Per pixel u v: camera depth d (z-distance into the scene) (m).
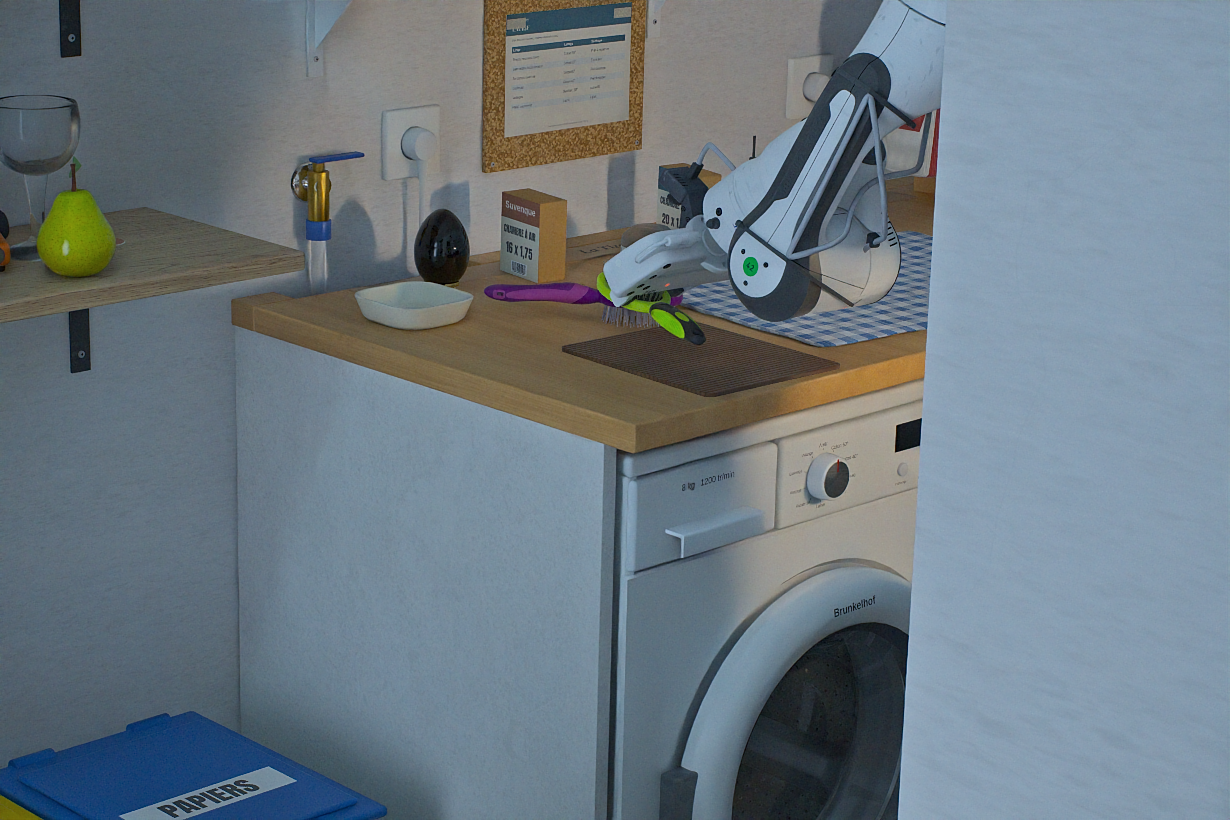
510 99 3.228
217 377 3.021
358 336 2.863
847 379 2.781
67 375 2.878
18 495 2.867
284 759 2.889
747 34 3.512
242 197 2.991
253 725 3.133
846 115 2.373
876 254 2.478
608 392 2.676
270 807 2.754
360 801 2.790
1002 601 0.661
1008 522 0.655
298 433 2.967
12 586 2.887
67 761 2.852
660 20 3.386
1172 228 0.606
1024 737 0.664
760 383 2.709
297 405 2.960
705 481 2.713
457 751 2.863
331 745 3.027
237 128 2.965
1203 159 0.597
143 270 2.611
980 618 0.667
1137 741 0.639
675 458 2.677
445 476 2.795
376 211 3.132
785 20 3.558
